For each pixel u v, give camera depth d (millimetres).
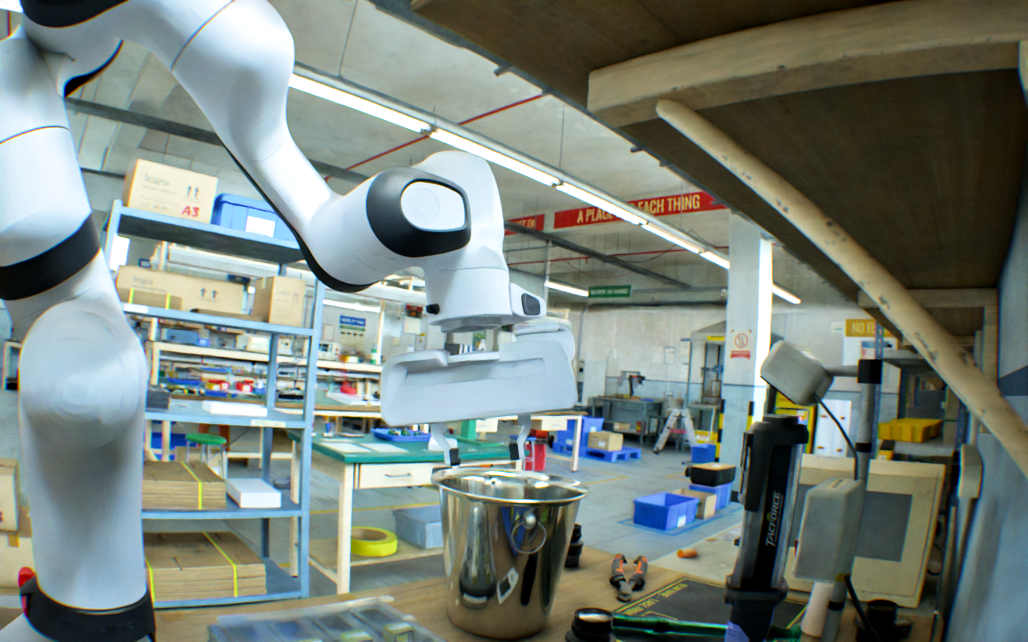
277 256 2456
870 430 607
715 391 9942
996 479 482
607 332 11856
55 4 275
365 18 3474
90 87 4146
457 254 567
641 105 268
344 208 534
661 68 253
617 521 4513
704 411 10095
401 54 3983
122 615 343
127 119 3934
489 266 577
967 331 1078
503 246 10703
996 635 242
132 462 361
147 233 2053
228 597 1953
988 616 304
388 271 557
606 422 9570
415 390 582
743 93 238
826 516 509
